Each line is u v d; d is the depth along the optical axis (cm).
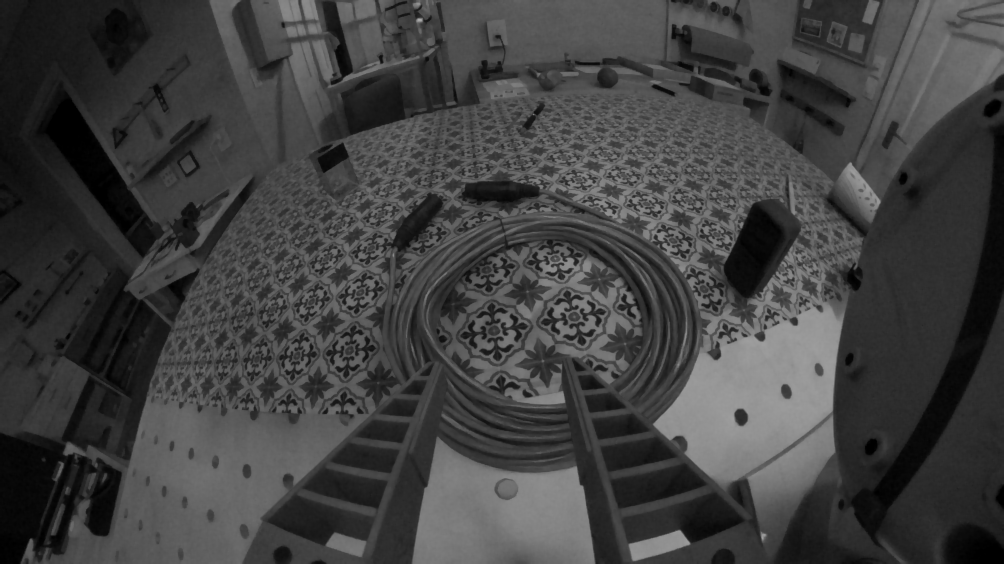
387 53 239.4
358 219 31.6
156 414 15.5
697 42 85.8
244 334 22.3
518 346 19.7
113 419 74.2
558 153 36.4
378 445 6.4
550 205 29.1
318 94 160.9
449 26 87.6
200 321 24.2
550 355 19.0
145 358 126.2
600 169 33.0
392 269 24.3
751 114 109.1
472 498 13.7
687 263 22.7
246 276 28.2
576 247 25.0
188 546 7.8
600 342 19.2
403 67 147.4
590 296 21.6
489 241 24.1
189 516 9.6
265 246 31.7
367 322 22.1
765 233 15.6
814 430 10.9
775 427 12.9
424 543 11.9
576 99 52.6
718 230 24.9
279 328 22.4
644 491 5.6
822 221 24.8
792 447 10.9
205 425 15.7
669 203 28.0
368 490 5.6
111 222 86.0
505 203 30.0
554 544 11.5
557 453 13.1
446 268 22.7
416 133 47.5
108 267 99.5
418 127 49.6
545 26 92.1
